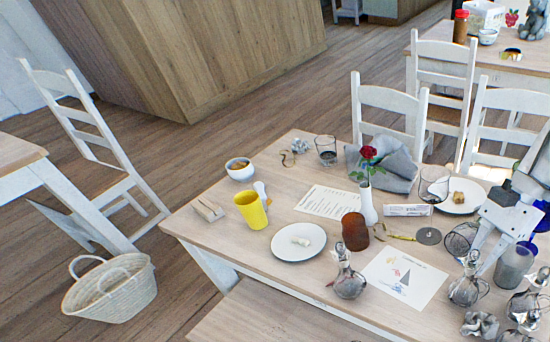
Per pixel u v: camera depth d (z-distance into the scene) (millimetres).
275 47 3393
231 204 1032
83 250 1965
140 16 2310
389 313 775
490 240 920
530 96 1252
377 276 844
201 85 2862
